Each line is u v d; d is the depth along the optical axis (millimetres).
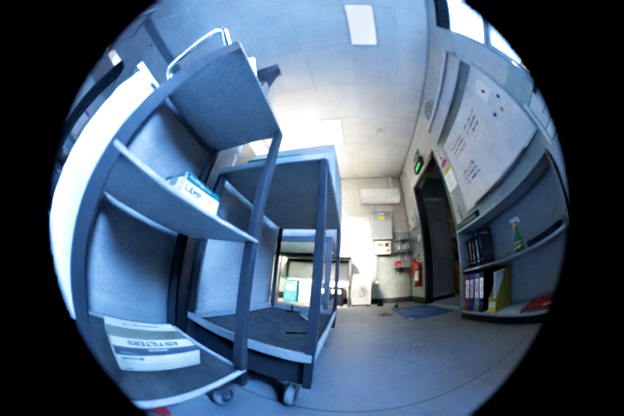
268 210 955
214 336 365
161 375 86
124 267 230
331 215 945
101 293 115
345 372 442
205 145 583
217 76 304
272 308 948
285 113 2344
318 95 2003
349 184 3778
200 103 380
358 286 2600
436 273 2105
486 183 789
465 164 1074
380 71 1478
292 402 228
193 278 449
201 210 216
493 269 600
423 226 2347
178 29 567
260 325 547
